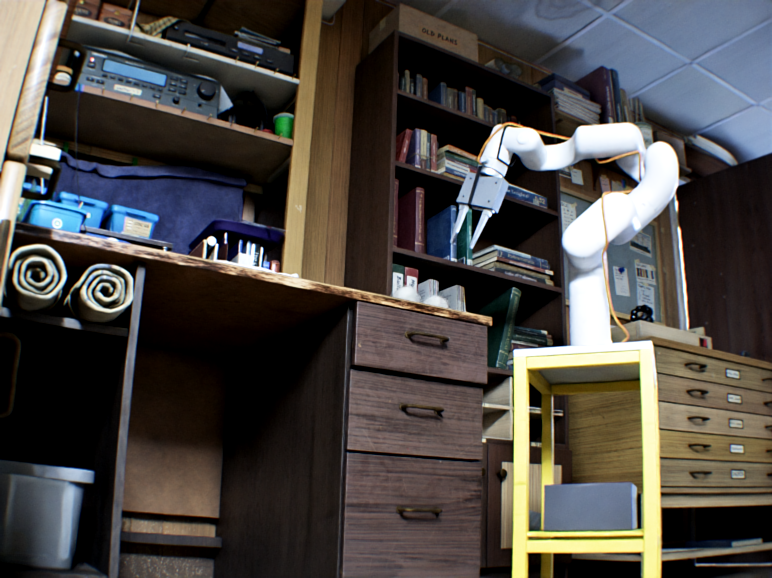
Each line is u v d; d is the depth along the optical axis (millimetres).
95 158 2310
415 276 2499
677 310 3701
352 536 1547
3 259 491
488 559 2357
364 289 2541
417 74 2885
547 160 1965
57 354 1624
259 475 1986
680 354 2542
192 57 2164
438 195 2768
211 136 2194
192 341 2126
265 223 2459
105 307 1373
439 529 1660
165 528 2181
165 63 2192
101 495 1449
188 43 2171
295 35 2559
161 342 2155
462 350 1782
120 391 1407
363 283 2555
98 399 1639
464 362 1777
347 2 3016
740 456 2622
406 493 1638
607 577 2916
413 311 1745
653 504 1396
